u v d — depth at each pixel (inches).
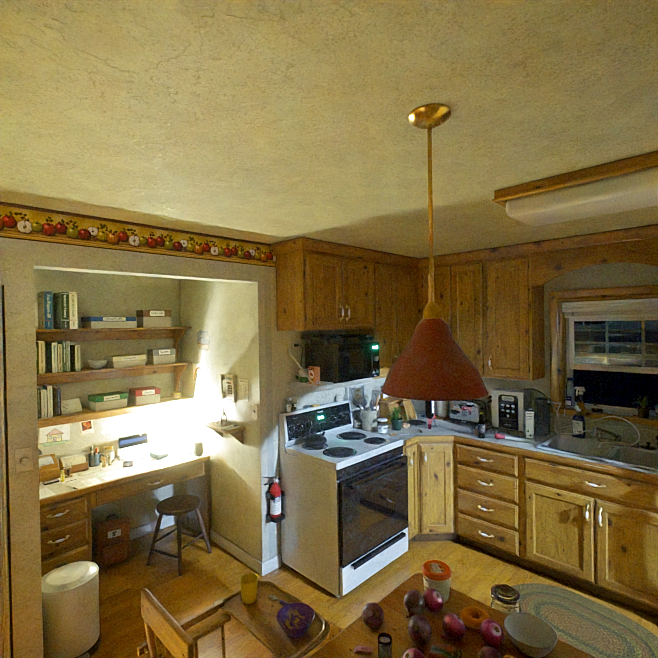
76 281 129.10
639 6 31.37
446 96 43.45
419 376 43.15
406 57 36.95
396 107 45.50
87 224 87.36
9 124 47.87
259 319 118.74
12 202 77.34
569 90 42.69
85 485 113.27
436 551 130.01
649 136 53.76
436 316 46.39
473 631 57.04
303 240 112.23
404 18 32.22
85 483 114.67
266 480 120.30
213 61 37.07
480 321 137.48
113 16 31.52
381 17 32.07
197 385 144.90
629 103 45.46
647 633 94.31
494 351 134.38
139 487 121.85
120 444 135.68
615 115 48.08
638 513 98.55
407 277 149.81
